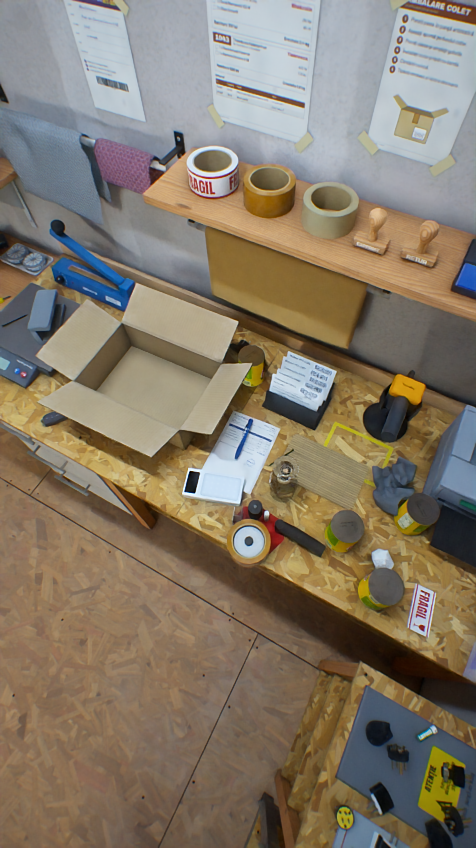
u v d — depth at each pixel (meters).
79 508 2.007
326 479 1.120
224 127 0.894
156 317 1.215
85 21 0.858
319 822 0.914
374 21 0.643
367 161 0.808
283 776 1.449
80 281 1.409
